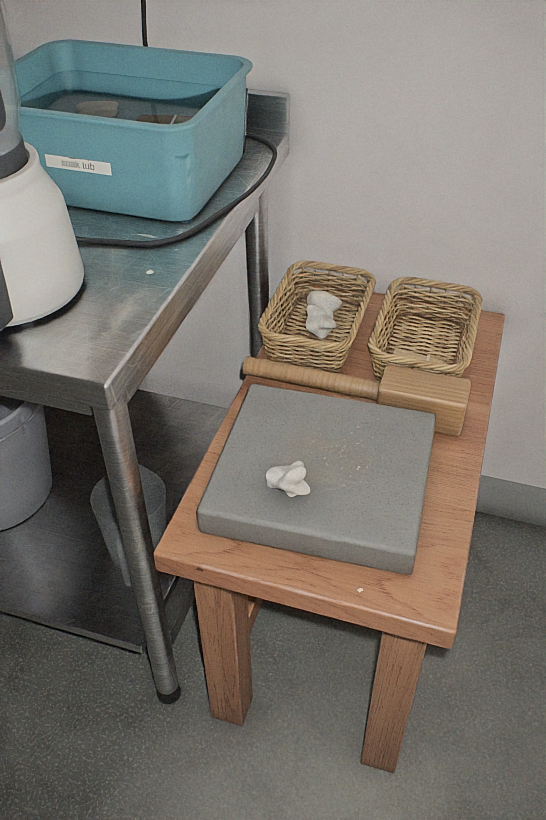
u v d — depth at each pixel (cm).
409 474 93.5
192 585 126.3
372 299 129.0
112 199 96.5
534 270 119.8
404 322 123.2
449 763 121.2
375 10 102.2
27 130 93.0
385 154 114.8
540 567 148.6
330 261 130.1
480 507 158.0
